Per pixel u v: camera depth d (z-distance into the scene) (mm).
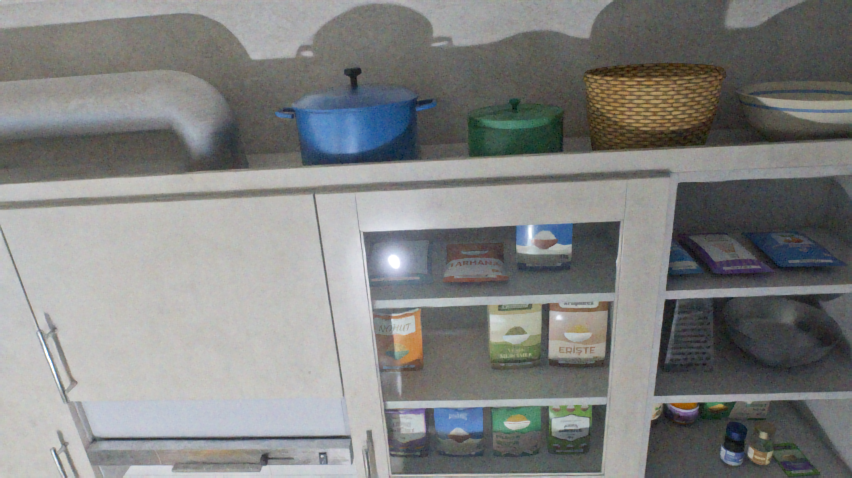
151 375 1107
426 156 1128
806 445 1244
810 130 924
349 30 1147
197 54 1183
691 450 1256
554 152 998
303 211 952
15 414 1168
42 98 1022
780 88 1095
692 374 1150
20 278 1043
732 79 1140
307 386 1094
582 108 1180
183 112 1011
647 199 909
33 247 1010
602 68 1082
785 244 1071
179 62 1191
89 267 1019
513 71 1160
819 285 985
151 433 1205
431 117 1206
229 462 1181
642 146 949
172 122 1024
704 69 1020
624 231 933
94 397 1137
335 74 1183
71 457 1207
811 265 1017
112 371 1109
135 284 1027
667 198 907
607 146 995
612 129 967
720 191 1214
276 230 969
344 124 939
